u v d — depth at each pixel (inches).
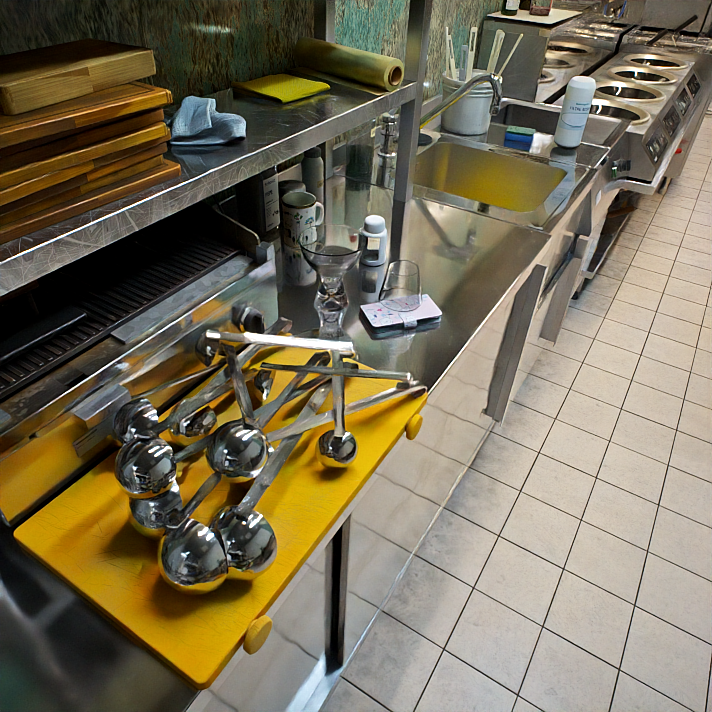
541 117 93.01
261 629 24.26
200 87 47.86
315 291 46.92
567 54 101.01
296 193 52.13
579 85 70.82
